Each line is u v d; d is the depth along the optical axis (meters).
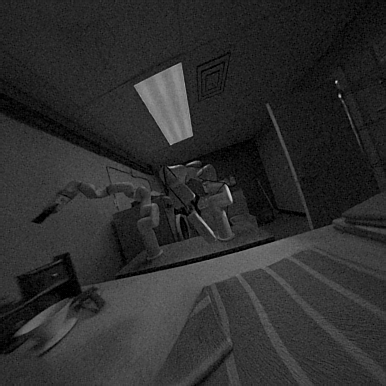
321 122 1.115
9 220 0.511
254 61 1.017
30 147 0.670
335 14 0.809
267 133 2.357
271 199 2.875
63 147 0.874
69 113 0.952
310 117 1.130
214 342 0.163
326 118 1.109
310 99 1.128
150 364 0.165
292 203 2.299
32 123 0.712
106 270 0.909
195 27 0.691
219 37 0.775
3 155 0.551
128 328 0.237
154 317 0.248
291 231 1.738
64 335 0.261
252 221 2.343
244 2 0.639
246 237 0.569
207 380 0.130
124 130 1.372
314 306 0.168
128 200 1.518
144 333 0.217
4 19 0.458
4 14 0.447
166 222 1.030
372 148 0.996
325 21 0.839
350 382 0.098
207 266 0.386
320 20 0.824
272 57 1.023
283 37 0.880
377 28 0.768
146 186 2.200
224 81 1.128
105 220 1.065
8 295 0.443
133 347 0.196
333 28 0.903
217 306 0.227
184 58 0.840
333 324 0.141
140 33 0.651
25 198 0.588
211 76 1.032
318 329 0.142
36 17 0.483
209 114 1.582
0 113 0.578
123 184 0.771
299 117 1.146
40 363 0.165
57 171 0.785
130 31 0.630
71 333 0.262
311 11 0.758
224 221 0.626
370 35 0.807
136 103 1.085
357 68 0.929
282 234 1.749
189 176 0.642
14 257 0.491
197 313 0.210
